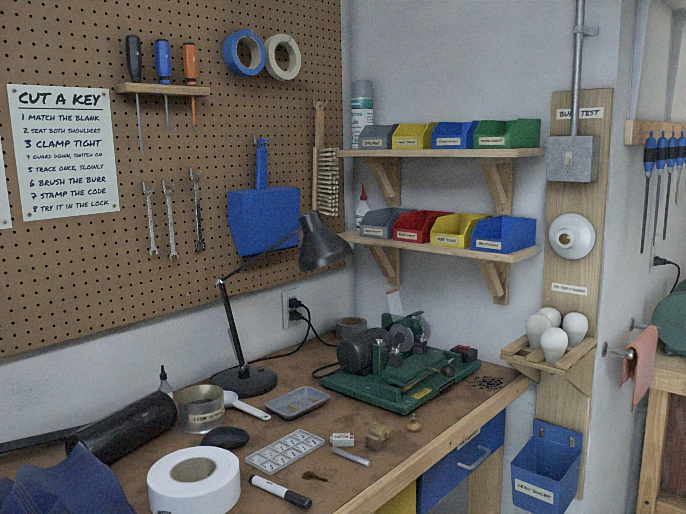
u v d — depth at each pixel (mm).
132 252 1265
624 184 1409
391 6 1637
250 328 1585
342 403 1330
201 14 1324
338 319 1809
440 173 1620
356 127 1667
